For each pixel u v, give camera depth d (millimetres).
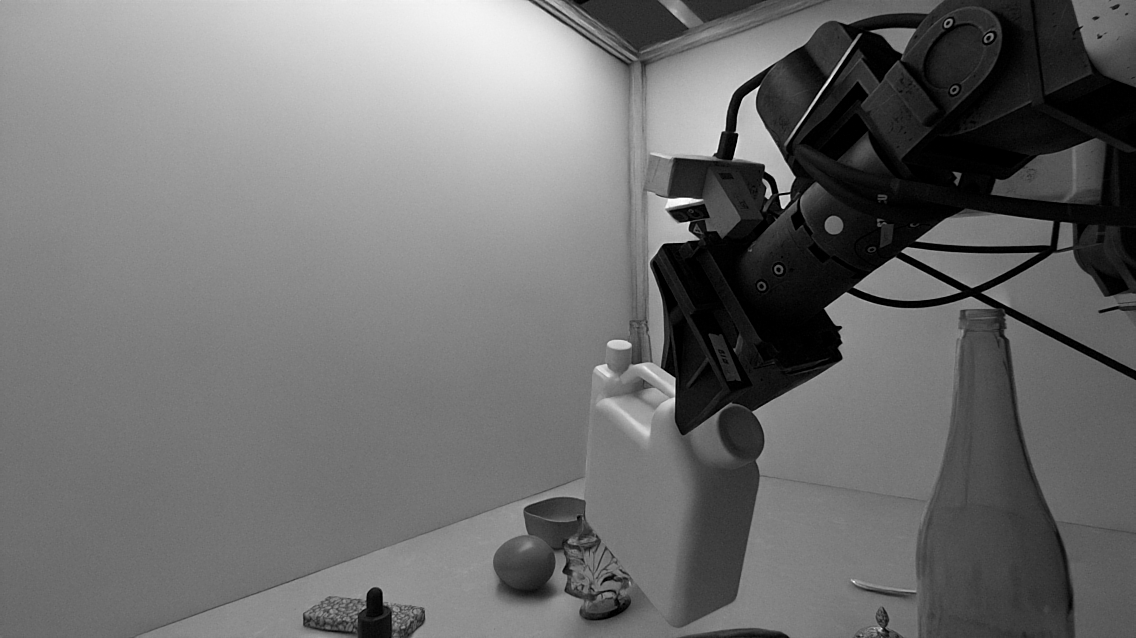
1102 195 445
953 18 218
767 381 397
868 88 269
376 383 780
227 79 641
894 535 808
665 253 351
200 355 613
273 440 671
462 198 911
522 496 1003
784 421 1113
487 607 612
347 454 744
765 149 1143
